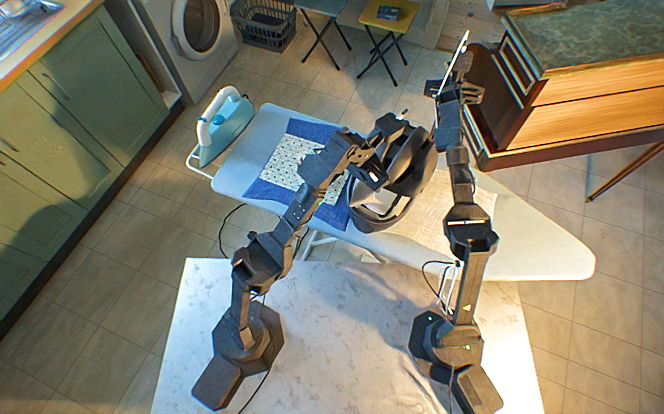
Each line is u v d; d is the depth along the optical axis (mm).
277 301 1094
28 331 1761
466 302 825
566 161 2147
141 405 1599
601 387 1587
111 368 1673
